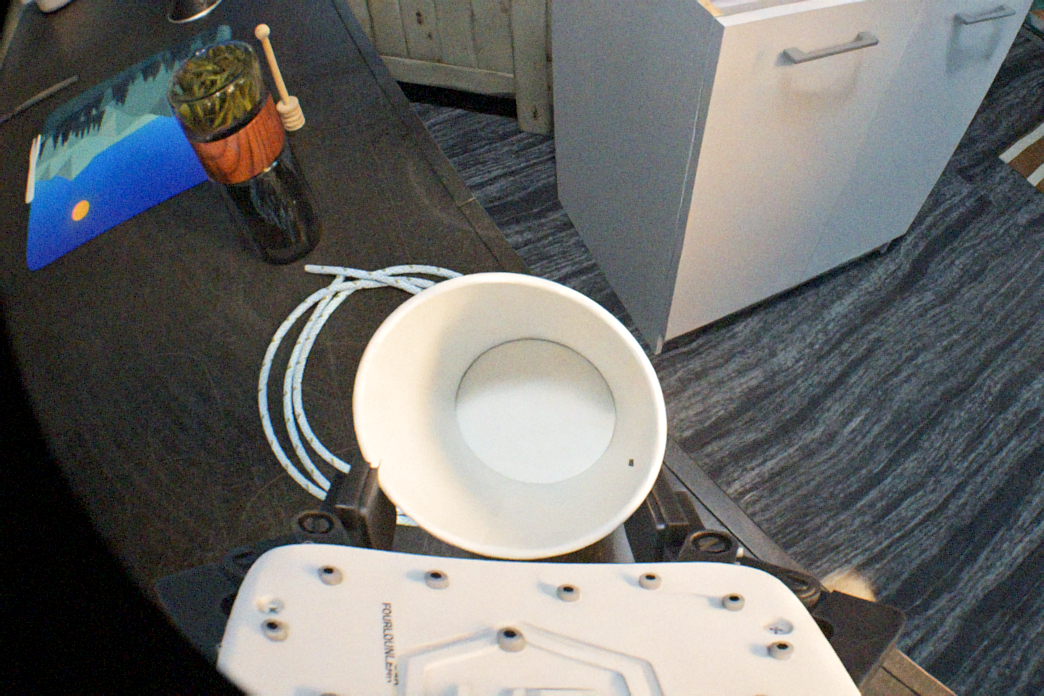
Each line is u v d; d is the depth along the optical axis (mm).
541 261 1378
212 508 256
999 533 1041
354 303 381
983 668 823
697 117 770
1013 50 2276
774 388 1242
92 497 219
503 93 1544
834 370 1285
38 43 514
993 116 1957
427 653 64
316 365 344
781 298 1395
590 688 65
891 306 1412
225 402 308
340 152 468
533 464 208
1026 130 1936
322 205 430
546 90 1519
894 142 1050
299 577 72
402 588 79
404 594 77
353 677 53
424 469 161
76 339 294
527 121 1608
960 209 1650
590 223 1330
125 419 271
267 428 301
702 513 324
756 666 74
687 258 977
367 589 75
